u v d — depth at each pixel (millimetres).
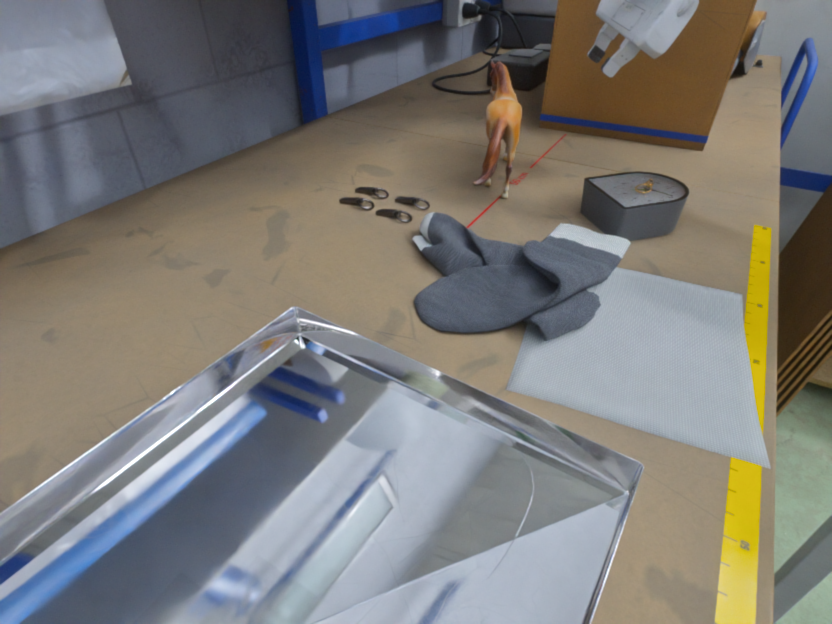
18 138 656
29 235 702
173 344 475
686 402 413
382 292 541
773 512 336
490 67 1221
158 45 776
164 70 796
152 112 800
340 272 573
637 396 418
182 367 450
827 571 634
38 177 690
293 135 958
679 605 290
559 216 683
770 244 619
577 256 535
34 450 378
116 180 784
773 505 340
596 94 908
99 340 480
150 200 729
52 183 707
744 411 405
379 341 477
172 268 582
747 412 404
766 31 1592
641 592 296
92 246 623
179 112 841
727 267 579
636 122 903
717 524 329
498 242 575
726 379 434
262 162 847
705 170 811
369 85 1265
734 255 600
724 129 976
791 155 1732
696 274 567
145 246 622
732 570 305
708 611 287
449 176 795
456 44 1585
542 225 662
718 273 569
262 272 574
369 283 555
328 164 838
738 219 674
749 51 1215
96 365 452
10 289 549
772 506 339
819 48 1550
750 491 348
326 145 912
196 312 514
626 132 920
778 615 720
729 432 388
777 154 867
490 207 706
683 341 474
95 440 385
